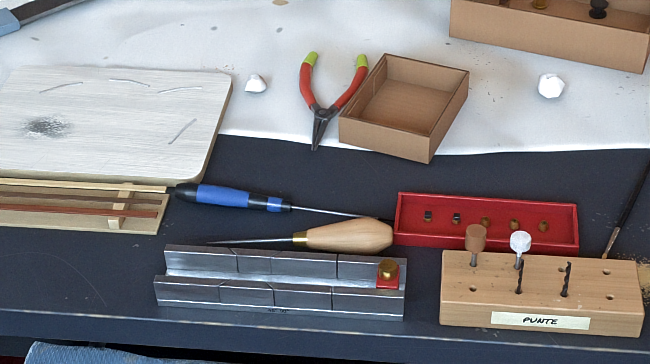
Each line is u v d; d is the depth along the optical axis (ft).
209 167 2.584
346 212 2.438
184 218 2.438
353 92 2.764
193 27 3.100
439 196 2.418
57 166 2.551
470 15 2.943
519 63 2.900
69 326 2.237
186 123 2.674
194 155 2.570
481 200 2.406
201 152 2.578
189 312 2.204
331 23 3.092
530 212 2.404
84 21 3.146
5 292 2.266
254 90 2.800
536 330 2.131
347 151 2.617
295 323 2.171
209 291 2.174
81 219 2.431
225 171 2.570
